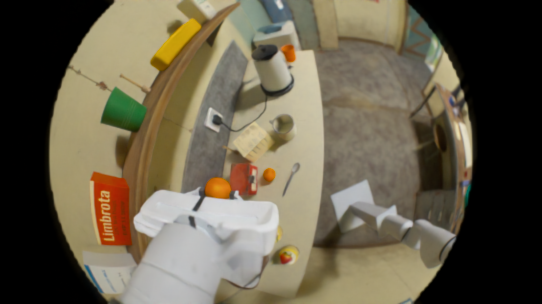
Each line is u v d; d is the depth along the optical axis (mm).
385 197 878
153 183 316
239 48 659
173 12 211
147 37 186
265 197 515
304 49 1629
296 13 985
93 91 94
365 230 887
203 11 221
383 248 639
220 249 91
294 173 486
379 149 1013
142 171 143
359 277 403
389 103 1011
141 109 171
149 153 155
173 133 386
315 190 446
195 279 54
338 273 523
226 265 82
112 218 105
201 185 495
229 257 79
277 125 530
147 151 152
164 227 88
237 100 704
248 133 559
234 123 671
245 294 392
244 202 180
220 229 116
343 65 1363
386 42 948
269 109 607
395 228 279
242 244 79
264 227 122
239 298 355
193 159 457
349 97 1260
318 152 474
